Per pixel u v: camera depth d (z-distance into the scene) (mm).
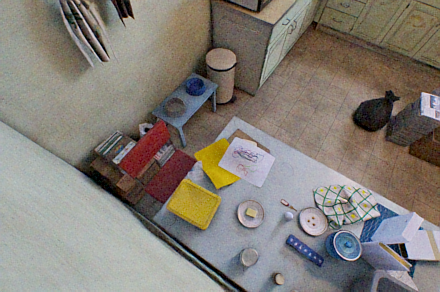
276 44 2086
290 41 2524
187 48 1927
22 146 743
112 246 389
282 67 2742
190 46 1949
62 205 410
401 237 917
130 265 360
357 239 979
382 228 1078
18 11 858
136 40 1418
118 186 1536
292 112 2402
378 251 916
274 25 1719
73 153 1450
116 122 1647
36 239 223
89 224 418
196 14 1792
